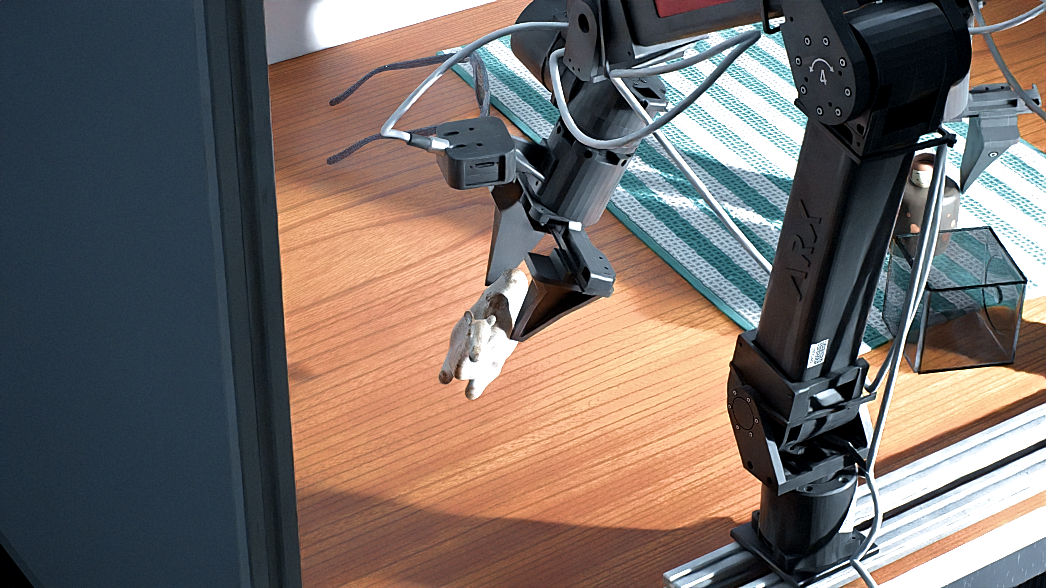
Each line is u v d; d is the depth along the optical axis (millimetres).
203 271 1078
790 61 1280
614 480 1589
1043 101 2082
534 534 1537
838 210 1311
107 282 1199
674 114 1353
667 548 1524
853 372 1416
